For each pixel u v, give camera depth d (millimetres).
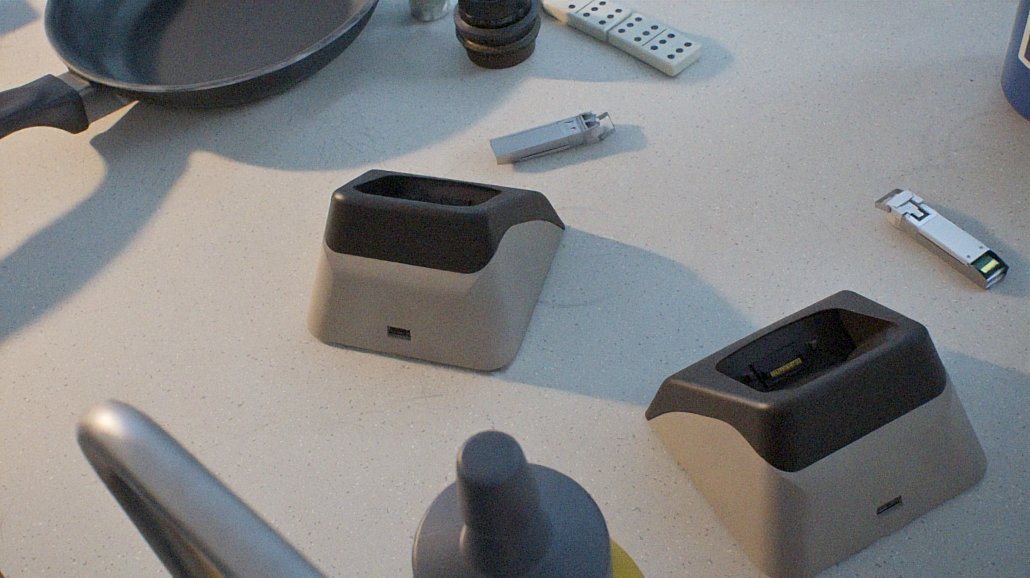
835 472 385
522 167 559
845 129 549
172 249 549
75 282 542
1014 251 486
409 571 419
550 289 503
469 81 609
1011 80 535
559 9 630
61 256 555
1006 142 530
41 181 596
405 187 520
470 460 205
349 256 476
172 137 608
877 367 380
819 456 384
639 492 429
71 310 530
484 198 508
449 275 463
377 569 421
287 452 461
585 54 613
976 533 402
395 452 455
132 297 531
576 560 226
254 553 142
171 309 523
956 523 406
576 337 483
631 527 420
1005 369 447
